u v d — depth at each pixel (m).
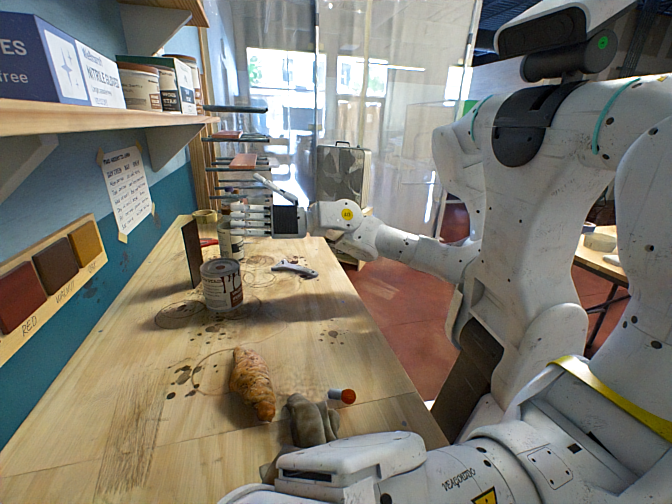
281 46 9.229
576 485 0.232
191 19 0.963
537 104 0.428
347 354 0.560
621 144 0.297
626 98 0.295
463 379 0.647
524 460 0.236
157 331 0.602
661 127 0.249
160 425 0.418
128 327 0.610
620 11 0.330
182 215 1.324
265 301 0.715
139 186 0.905
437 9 7.717
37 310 0.443
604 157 0.325
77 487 0.343
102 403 0.446
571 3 0.318
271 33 9.026
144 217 0.927
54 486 0.343
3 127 0.147
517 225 0.458
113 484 0.348
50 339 0.484
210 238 1.053
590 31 0.324
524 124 0.412
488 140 0.496
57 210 0.526
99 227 0.662
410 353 1.778
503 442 0.251
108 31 0.770
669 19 4.702
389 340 1.879
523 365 0.482
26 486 0.341
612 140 0.306
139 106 0.544
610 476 0.248
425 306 2.246
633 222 0.267
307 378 0.504
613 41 0.345
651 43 4.797
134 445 0.391
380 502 0.180
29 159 0.224
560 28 0.340
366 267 2.826
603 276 1.180
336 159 2.545
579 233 0.454
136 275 0.812
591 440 0.281
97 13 0.718
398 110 10.970
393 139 8.405
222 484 0.352
